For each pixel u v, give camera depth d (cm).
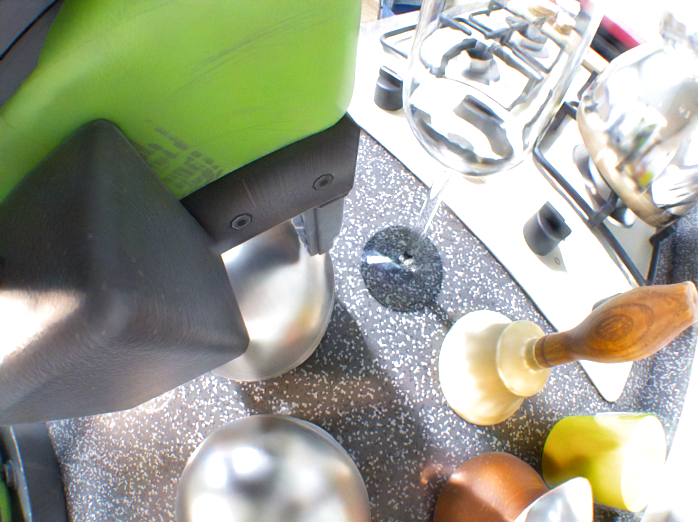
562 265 21.4
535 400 17.9
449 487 15.0
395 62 31.8
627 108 15.1
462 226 23.4
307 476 9.3
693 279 17.2
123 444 15.9
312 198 5.8
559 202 24.1
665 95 11.3
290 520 7.7
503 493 11.7
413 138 26.2
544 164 24.2
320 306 13.3
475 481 13.8
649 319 5.7
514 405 16.7
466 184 24.3
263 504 7.9
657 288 5.7
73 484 13.7
